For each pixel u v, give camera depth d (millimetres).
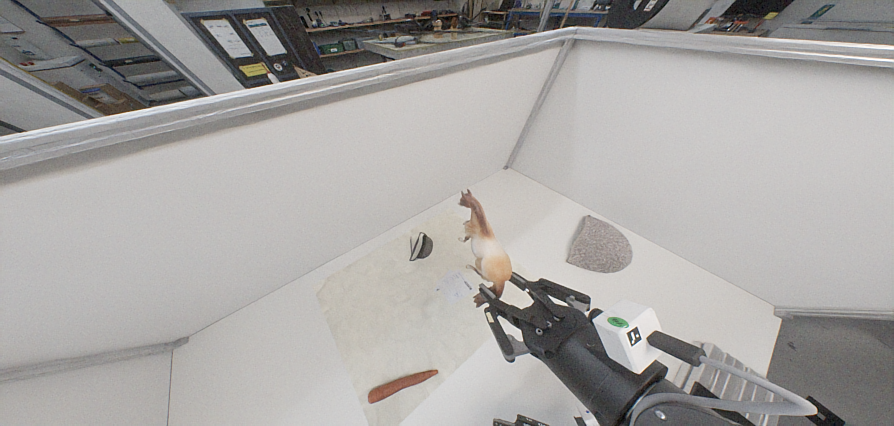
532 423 318
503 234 666
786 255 424
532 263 593
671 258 588
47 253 223
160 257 301
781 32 1806
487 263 249
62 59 2696
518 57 420
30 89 1448
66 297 268
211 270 377
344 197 438
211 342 485
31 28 2622
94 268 261
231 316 523
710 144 406
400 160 452
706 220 490
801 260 412
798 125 322
